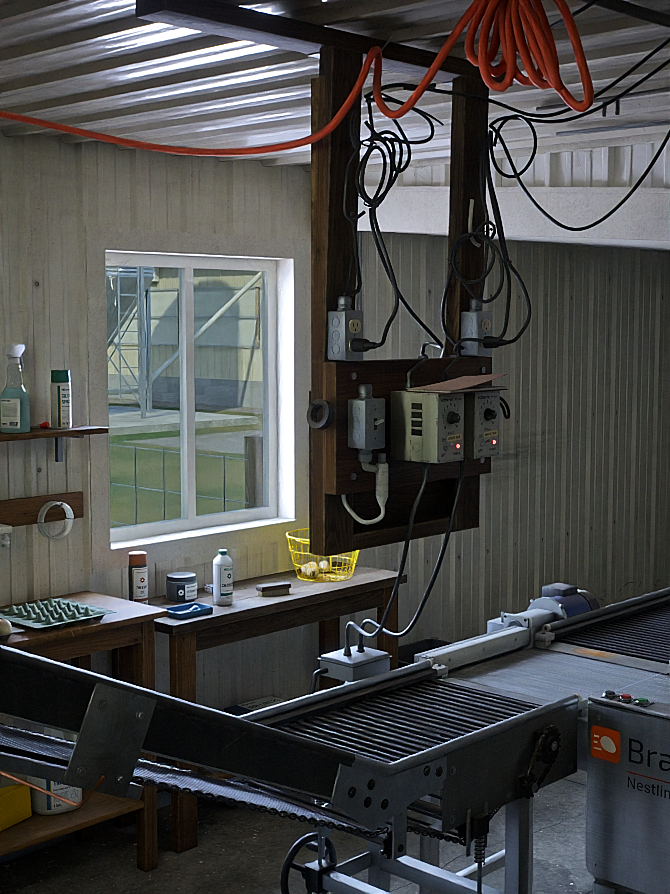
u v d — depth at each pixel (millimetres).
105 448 4534
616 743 2964
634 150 4227
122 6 2522
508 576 6384
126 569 4662
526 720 2887
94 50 2935
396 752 2765
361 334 2686
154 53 2931
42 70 3172
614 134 4203
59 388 4249
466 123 2960
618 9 2374
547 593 3942
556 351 6562
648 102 3606
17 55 2912
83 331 4447
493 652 3597
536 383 6455
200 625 4385
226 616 4468
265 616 4637
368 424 2668
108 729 2039
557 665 3509
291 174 5134
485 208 2966
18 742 2126
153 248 4630
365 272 5482
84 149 4395
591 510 6867
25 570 4357
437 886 3082
